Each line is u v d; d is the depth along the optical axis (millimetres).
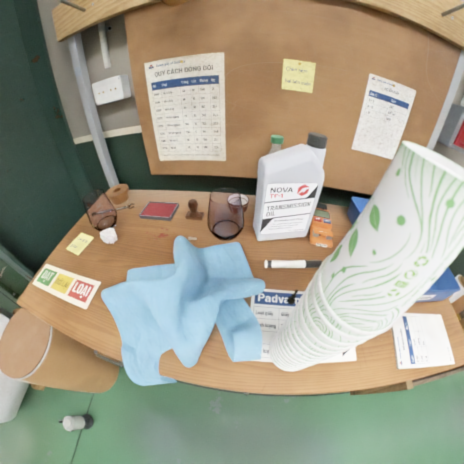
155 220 537
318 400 789
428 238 55
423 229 56
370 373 233
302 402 793
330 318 119
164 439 634
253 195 627
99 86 386
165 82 375
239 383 248
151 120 453
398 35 196
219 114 429
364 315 94
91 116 441
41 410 573
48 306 313
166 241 476
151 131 478
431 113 288
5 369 338
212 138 479
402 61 234
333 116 382
